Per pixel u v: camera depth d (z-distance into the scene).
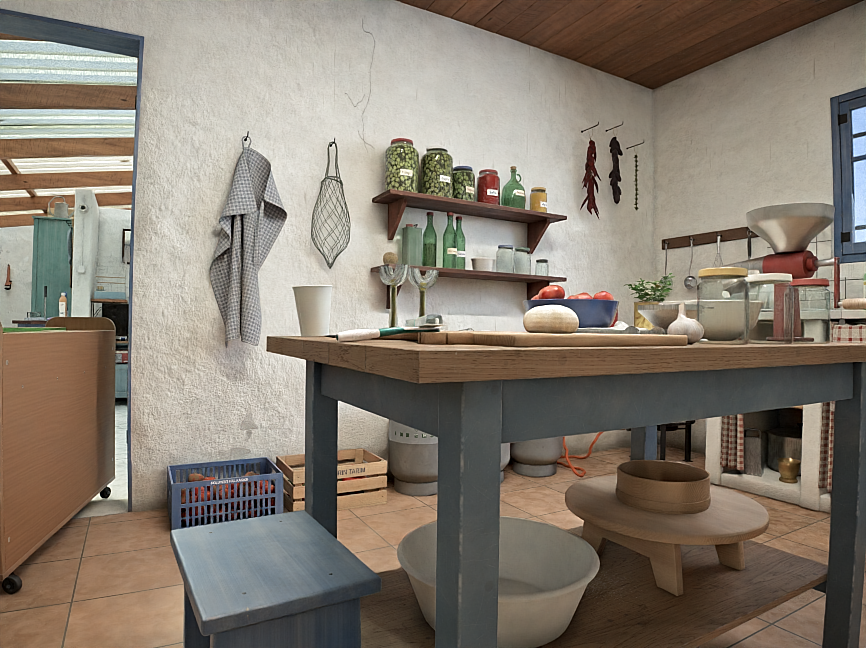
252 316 2.273
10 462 1.447
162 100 2.226
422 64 2.838
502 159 3.093
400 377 0.607
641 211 3.673
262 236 2.427
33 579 1.546
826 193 2.756
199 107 2.299
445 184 2.681
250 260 2.295
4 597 1.427
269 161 2.451
